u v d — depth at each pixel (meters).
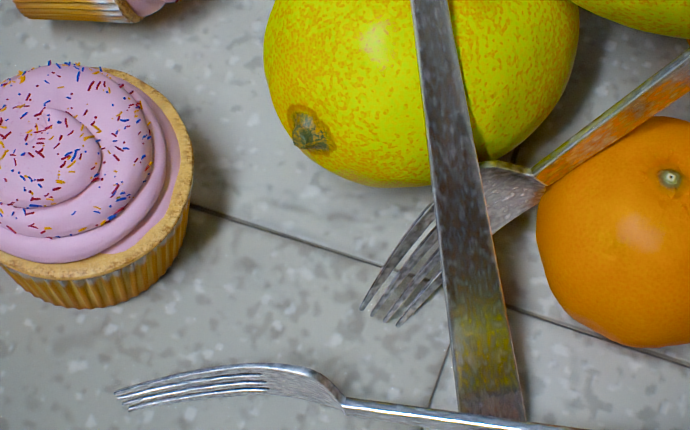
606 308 0.396
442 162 0.386
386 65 0.383
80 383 0.421
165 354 0.425
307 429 0.415
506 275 0.434
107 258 0.401
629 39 0.467
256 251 0.438
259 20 0.470
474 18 0.387
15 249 0.396
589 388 0.420
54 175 0.385
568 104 0.458
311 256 0.437
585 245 0.392
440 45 0.380
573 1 0.394
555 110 0.457
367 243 0.439
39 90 0.397
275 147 0.452
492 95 0.392
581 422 0.416
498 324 0.398
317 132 0.396
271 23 0.404
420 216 0.408
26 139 0.390
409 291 0.422
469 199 0.390
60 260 0.396
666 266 0.386
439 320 0.429
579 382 0.421
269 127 0.454
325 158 0.403
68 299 0.422
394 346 0.425
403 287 0.433
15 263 0.401
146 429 0.416
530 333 0.427
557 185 0.404
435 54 0.380
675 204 0.388
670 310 0.391
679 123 0.404
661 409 0.418
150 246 0.403
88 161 0.388
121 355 0.424
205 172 0.448
